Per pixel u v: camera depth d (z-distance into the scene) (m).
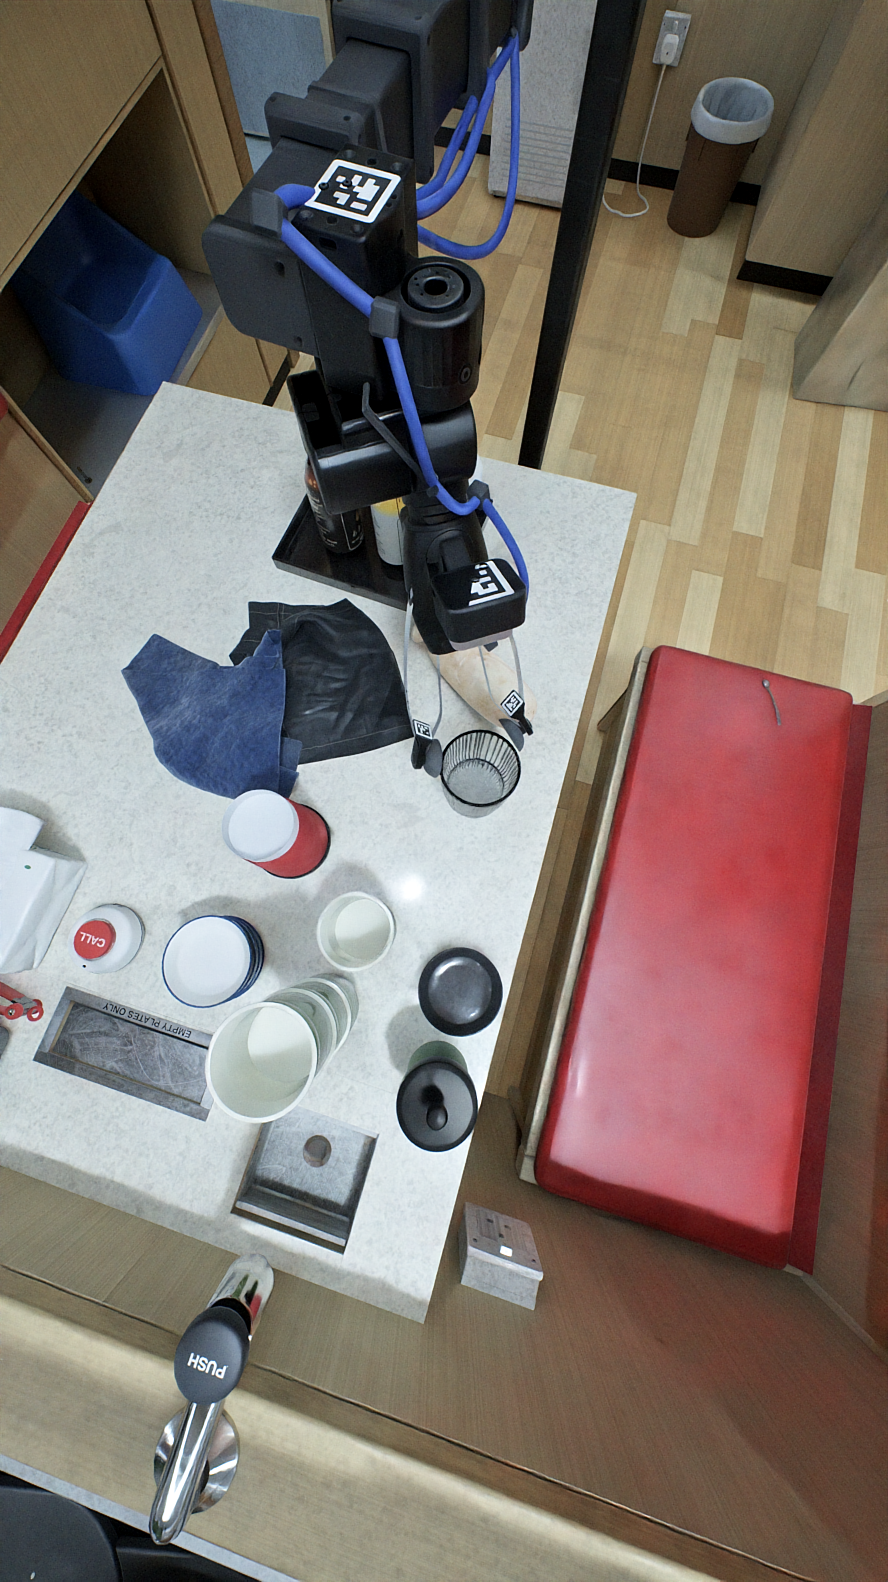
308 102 0.209
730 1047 0.748
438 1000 0.498
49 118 0.804
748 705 0.881
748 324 1.673
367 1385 0.372
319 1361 0.379
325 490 0.260
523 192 1.779
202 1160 0.473
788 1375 0.518
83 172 0.876
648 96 1.651
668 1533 0.335
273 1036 0.366
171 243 1.237
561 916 1.190
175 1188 0.468
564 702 0.586
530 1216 0.666
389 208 0.185
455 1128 0.400
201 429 0.688
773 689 0.890
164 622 0.615
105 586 0.628
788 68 1.527
